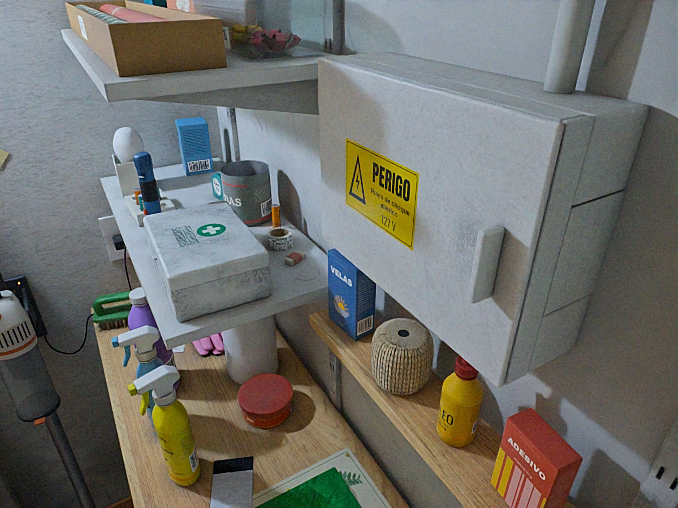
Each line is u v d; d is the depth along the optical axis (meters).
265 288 0.688
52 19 0.942
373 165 0.456
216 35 0.513
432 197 0.392
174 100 0.557
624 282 0.366
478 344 0.389
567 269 0.352
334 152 0.517
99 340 1.128
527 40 0.385
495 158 0.323
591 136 0.296
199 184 1.077
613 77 0.334
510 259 0.334
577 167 0.301
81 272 1.192
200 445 0.875
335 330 0.680
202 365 1.056
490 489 0.468
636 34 0.313
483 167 0.334
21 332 1.004
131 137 0.977
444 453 0.504
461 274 0.385
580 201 0.321
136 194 0.911
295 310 1.061
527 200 0.308
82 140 1.065
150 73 0.496
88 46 0.708
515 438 0.422
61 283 1.179
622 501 0.420
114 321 1.191
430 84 0.372
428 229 0.408
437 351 0.615
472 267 0.341
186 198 1.009
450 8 0.447
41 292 1.163
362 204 0.493
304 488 0.799
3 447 1.289
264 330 0.952
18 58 0.942
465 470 0.486
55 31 0.953
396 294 0.481
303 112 0.649
